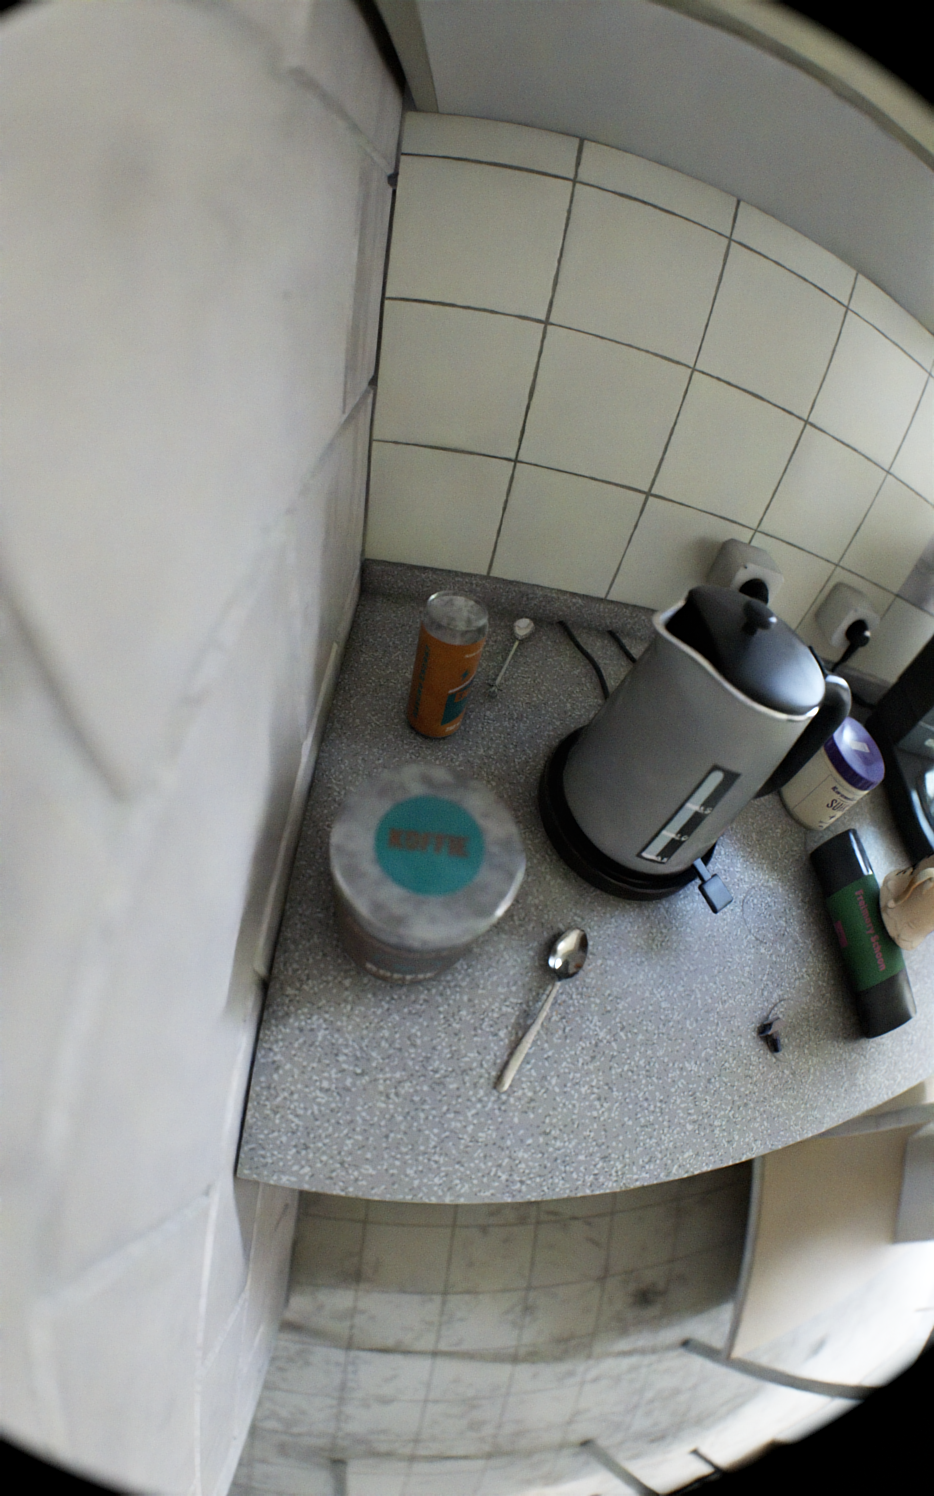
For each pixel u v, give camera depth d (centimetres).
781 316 27.9
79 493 7.9
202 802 17.9
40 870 8.3
